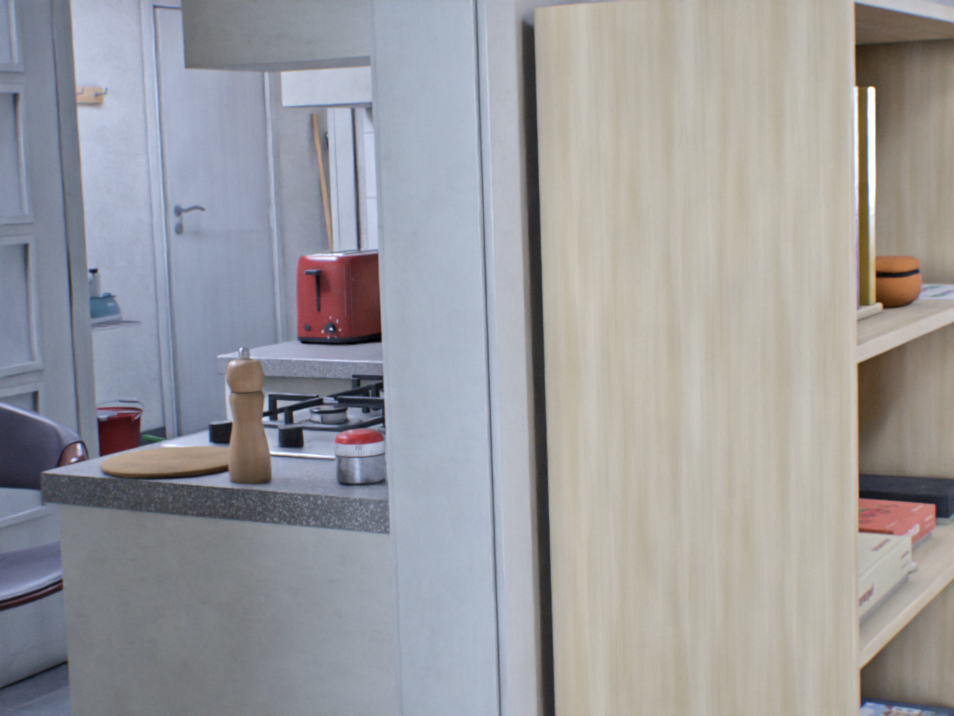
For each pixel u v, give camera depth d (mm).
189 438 2437
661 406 1810
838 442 1719
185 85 8057
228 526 2102
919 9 1896
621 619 1864
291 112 8861
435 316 1806
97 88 7540
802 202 1707
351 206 4023
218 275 8330
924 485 2382
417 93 1784
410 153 1797
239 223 8480
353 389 2582
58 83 4486
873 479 2437
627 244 1806
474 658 1835
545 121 1835
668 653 1841
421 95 1782
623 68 1784
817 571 1747
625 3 1774
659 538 1830
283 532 2062
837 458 1722
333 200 4045
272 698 2101
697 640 1822
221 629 2127
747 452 1768
